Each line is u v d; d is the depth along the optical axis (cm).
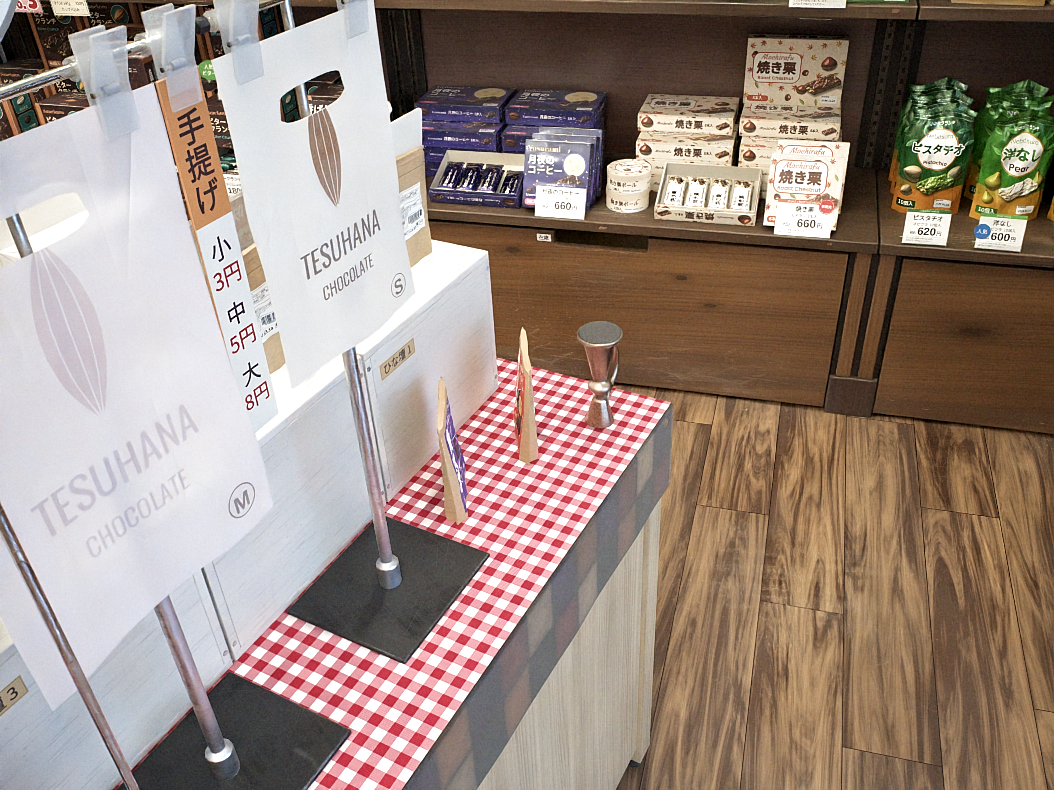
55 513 53.4
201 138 56.3
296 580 89.8
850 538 192.2
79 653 56.8
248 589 83.7
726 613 177.6
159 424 58.3
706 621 176.2
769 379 226.5
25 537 52.0
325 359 71.6
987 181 200.0
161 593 61.9
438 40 241.9
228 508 65.4
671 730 157.6
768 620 175.8
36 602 43.8
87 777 72.0
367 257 73.0
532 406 101.8
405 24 240.8
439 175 227.1
